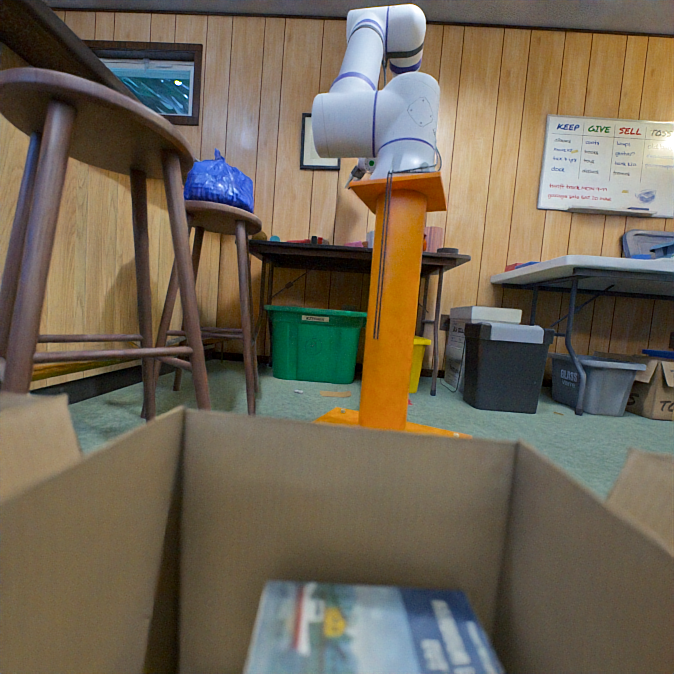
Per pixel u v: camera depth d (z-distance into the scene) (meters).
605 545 0.164
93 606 0.188
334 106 0.792
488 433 1.094
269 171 2.094
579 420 1.345
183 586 0.288
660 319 2.053
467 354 1.507
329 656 0.207
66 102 0.487
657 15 1.822
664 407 1.442
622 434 1.194
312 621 0.230
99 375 1.171
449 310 2.106
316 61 2.036
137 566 0.227
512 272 1.757
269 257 1.784
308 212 2.102
